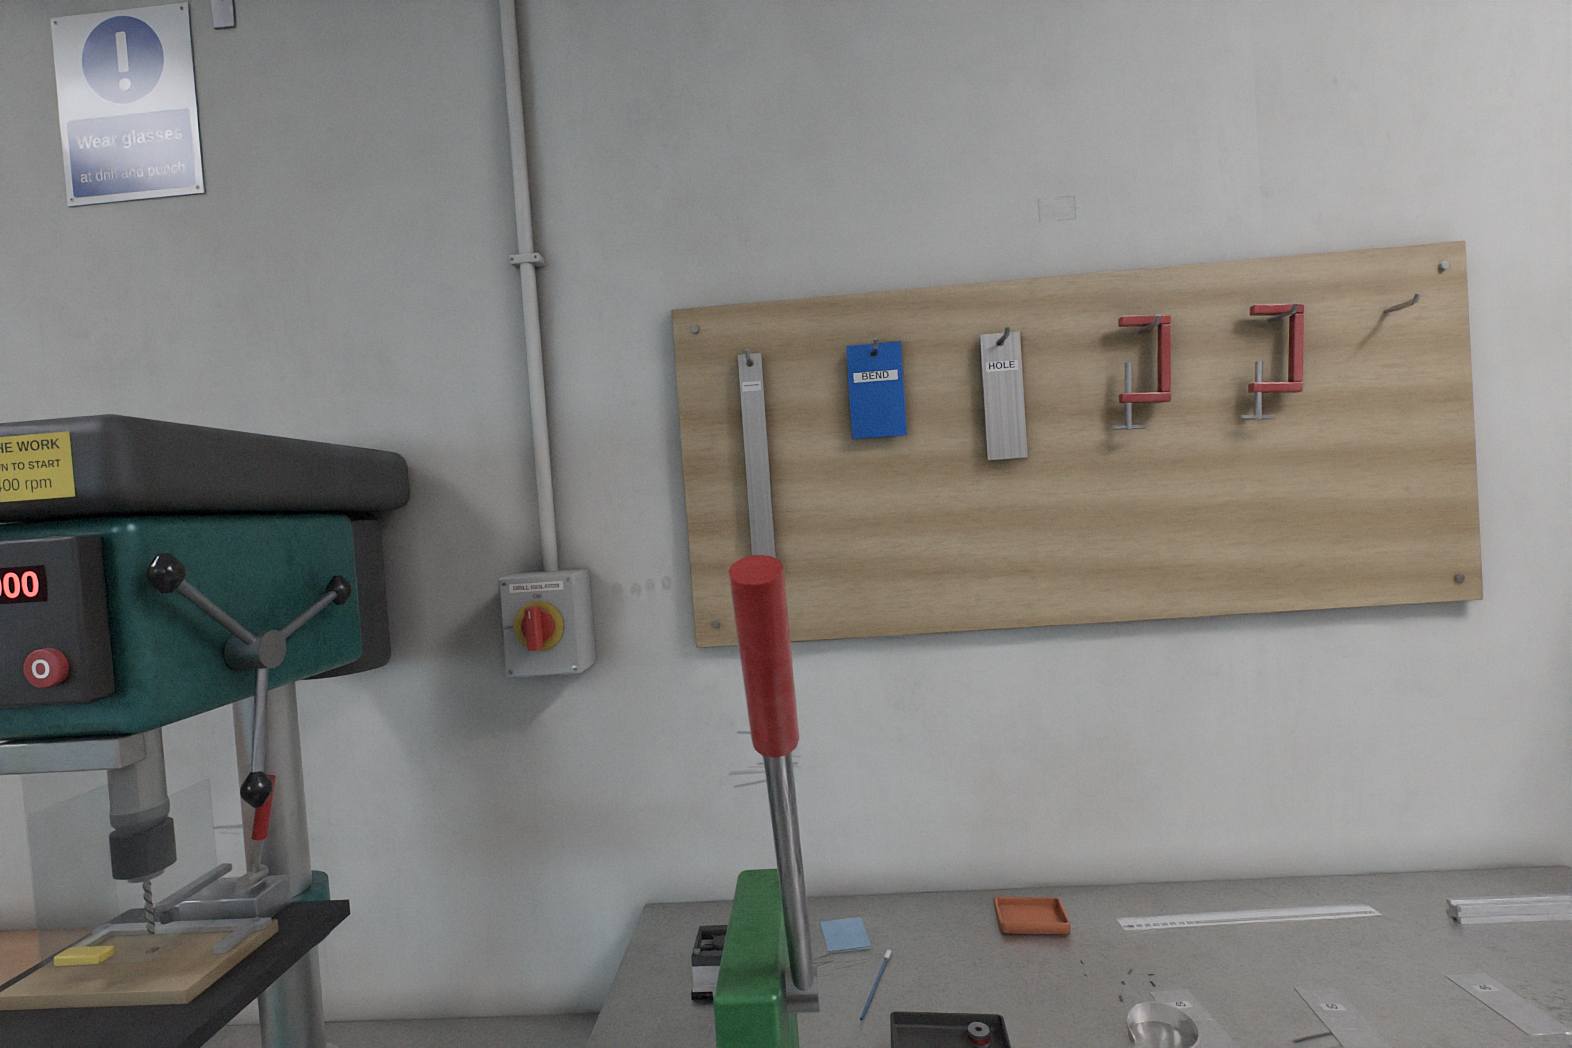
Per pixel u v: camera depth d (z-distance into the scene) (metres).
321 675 0.898
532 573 0.975
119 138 1.023
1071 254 0.959
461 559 1.015
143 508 0.601
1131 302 0.939
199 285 1.025
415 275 1.008
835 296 0.959
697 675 1.001
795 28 0.971
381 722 1.027
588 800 1.014
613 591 1.004
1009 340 0.935
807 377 0.964
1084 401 0.946
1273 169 0.943
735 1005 0.474
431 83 1.000
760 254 0.981
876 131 0.969
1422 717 0.950
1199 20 0.943
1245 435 0.936
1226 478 0.938
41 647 0.568
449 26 0.996
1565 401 0.931
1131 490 0.945
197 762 1.043
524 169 0.978
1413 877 0.940
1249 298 0.931
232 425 1.028
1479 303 0.933
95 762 0.594
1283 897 0.917
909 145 0.967
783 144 0.976
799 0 0.970
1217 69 0.943
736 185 0.981
